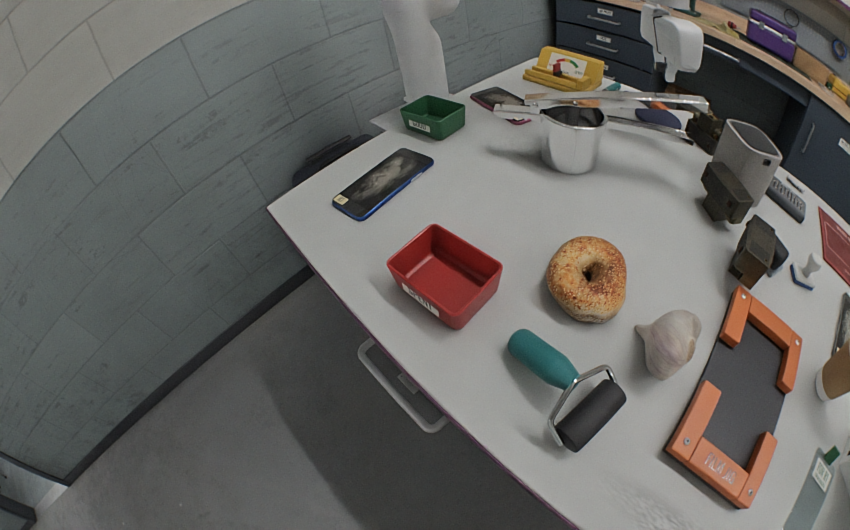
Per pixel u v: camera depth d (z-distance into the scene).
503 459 0.230
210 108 0.809
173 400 1.149
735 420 0.182
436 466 0.901
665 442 0.201
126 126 0.642
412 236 0.398
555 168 0.429
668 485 0.176
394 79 1.203
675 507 0.161
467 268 0.349
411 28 0.526
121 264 0.813
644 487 0.183
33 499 0.602
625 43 1.275
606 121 0.366
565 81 0.567
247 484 0.905
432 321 0.323
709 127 0.392
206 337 1.216
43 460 0.634
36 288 0.564
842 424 0.100
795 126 0.755
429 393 0.279
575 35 1.474
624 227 0.352
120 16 0.449
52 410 0.687
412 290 0.317
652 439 0.207
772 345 0.206
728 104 1.325
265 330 1.327
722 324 0.244
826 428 0.116
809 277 0.222
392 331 0.323
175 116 0.742
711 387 0.201
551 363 0.235
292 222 0.456
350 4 0.899
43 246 0.555
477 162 0.470
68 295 0.679
